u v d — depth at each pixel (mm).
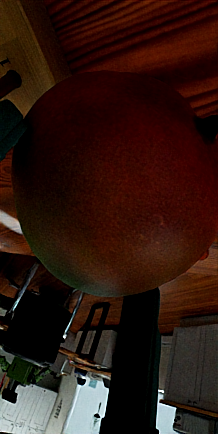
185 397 2026
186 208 69
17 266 3031
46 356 2108
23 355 2030
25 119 83
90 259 80
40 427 4606
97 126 64
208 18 149
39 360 2066
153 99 67
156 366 114
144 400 99
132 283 87
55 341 2231
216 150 79
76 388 4642
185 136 68
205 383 1949
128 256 75
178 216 69
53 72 184
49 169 70
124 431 97
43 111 75
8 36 166
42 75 183
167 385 2253
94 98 67
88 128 65
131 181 65
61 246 82
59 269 96
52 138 69
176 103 78
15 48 171
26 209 85
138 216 68
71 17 172
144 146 63
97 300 3103
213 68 172
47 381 5371
